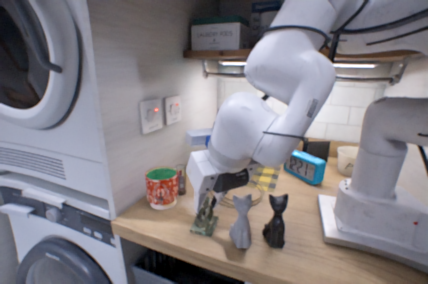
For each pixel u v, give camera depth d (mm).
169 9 629
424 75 592
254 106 304
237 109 302
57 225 789
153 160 655
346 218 482
